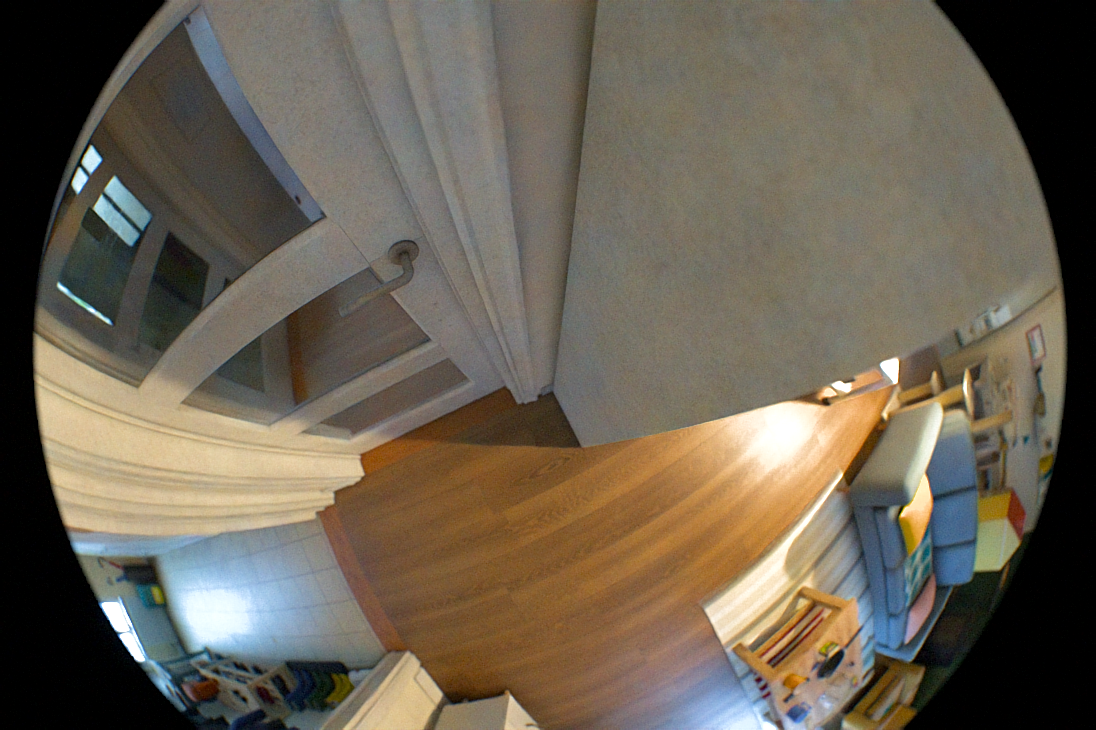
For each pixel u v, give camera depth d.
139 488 0.216
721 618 1.014
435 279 0.539
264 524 0.792
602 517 1.239
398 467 1.292
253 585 0.925
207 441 0.454
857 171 0.071
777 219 0.127
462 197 0.272
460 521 1.219
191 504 0.401
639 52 0.138
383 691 0.598
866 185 0.070
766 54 0.074
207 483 0.428
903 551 0.659
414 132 0.195
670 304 0.268
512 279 0.438
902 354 0.079
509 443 1.351
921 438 0.781
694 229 0.195
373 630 0.966
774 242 0.136
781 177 0.111
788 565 1.087
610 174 0.255
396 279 0.410
